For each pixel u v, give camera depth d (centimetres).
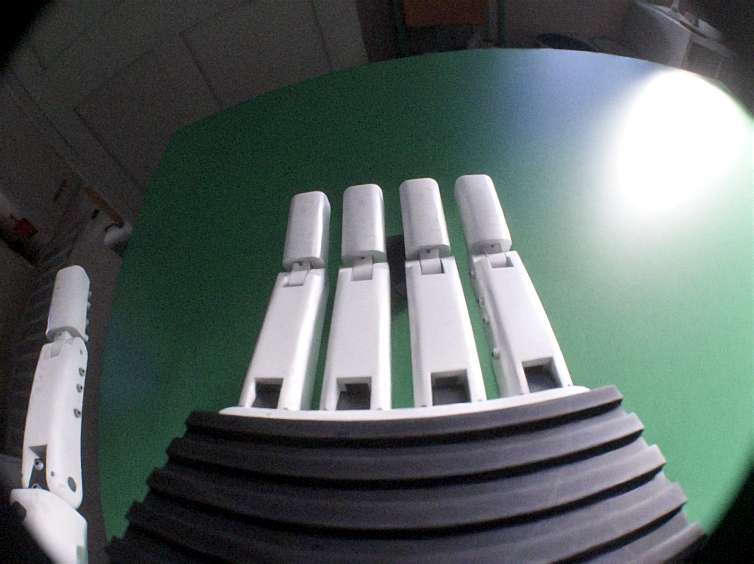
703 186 20.3
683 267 17.4
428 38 96.3
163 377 21.1
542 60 34.8
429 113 30.5
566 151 25.1
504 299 7.4
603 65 33.6
